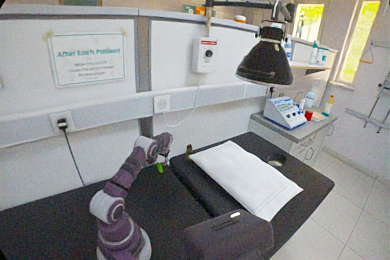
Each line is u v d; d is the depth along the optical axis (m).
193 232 0.189
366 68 1.831
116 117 0.782
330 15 2.001
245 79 0.500
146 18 0.706
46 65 0.568
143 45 0.755
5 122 0.520
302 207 0.725
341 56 2.071
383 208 1.537
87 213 0.630
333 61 2.085
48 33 0.525
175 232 0.614
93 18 0.593
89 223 0.594
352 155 2.173
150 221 0.645
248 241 0.166
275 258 1.143
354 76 2.026
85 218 0.610
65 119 0.628
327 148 2.464
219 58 1.030
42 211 0.596
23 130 0.566
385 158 1.834
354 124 2.088
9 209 0.573
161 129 1.016
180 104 0.956
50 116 0.603
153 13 0.702
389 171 1.815
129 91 0.816
